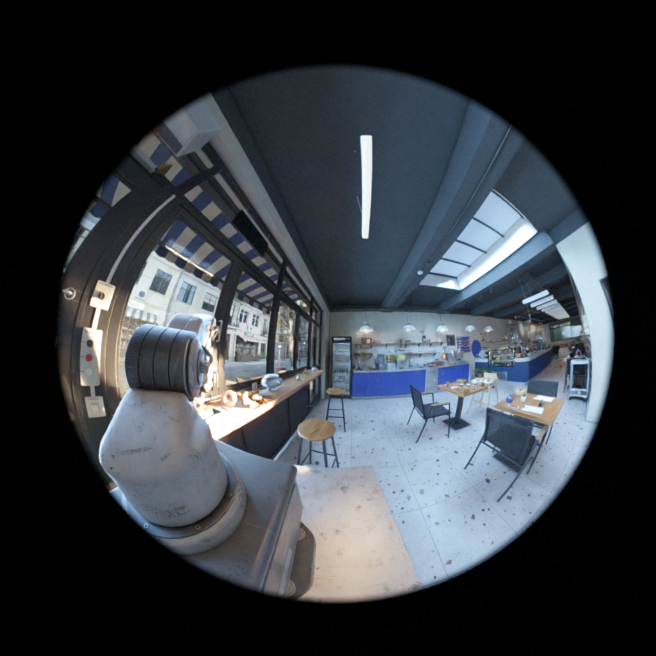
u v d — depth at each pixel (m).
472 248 1.336
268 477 0.067
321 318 3.526
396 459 0.883
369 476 0.184
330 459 1.000
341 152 0.341
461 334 3.482
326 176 0.621
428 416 1.142
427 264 1.481
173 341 0.052
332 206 1.023
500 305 1.993
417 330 3.807
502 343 2.892
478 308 3.064
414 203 0.794
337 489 0.147
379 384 3.114
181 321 0.090
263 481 0.059
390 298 3.081
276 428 1.093
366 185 0.389
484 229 0.770
